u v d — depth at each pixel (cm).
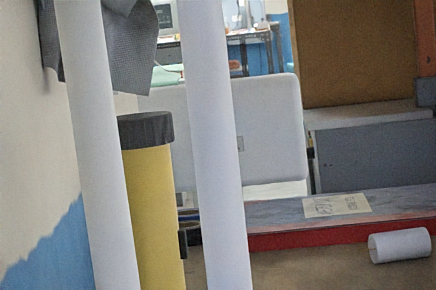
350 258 122.5
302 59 329.1
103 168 71.3
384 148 295.6
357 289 109.6
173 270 84.7
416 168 295.4
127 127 82.7
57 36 101.8
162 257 84.2
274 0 1291.2
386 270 115.6
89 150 71.2
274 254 128.6
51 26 101.8
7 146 86.4
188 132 177.4
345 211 137.0
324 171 297.8
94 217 71.8
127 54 104.4
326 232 129.8
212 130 71.8
